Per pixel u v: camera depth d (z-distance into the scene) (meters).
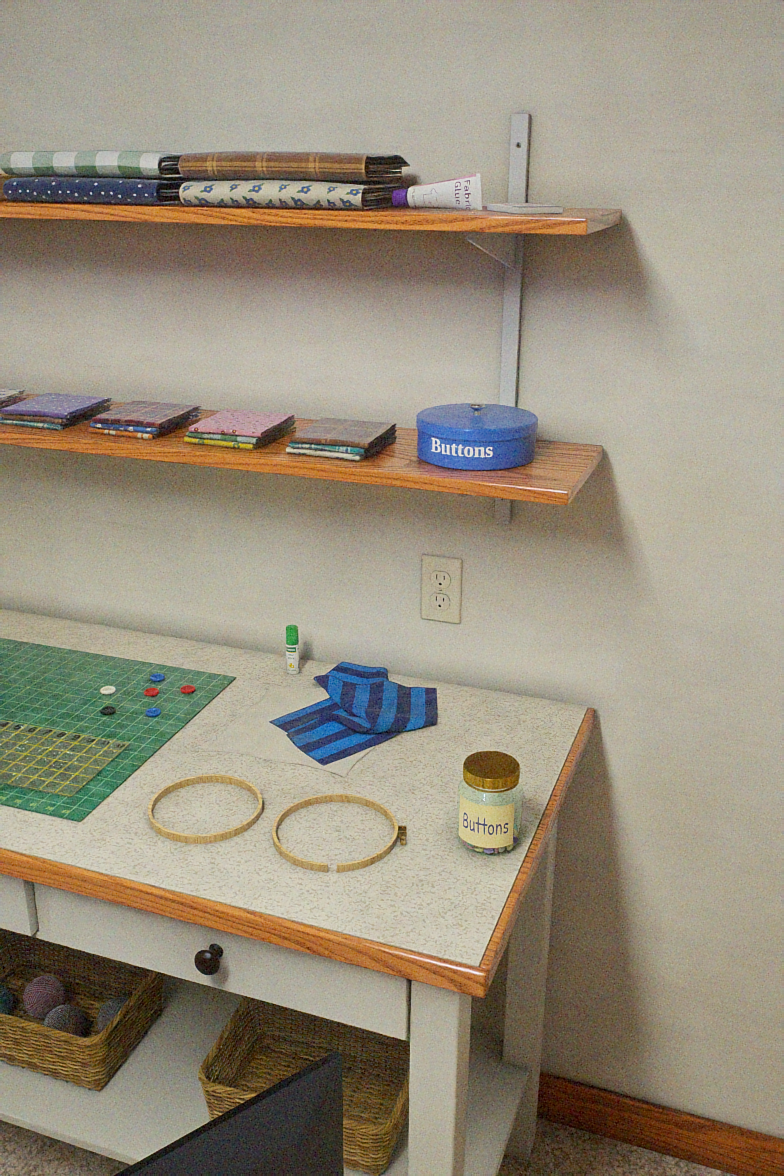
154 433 1.617
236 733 1.671
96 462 1.953
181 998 2.092
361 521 1.811
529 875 1.364
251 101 1.633
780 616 1.625
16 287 1.885
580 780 1.836
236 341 1.777
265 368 1.775
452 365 1.666
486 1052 1.971
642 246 1.514
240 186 1.427
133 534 1.979
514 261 1.566
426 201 1.429
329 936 1.241
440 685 1.829
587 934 1.937
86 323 1.862
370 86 1.566
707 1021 1.913
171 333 1.812
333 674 1.862
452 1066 1.297
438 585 1.794
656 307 1.535
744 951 1.840
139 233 1.770
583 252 1.544
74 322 1.869
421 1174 1.377
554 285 1.573
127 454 1.598
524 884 1.338
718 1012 1.899
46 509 2.027
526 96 1.499
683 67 1.422
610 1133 2.056
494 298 1.609
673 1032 1.946
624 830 1.840
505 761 1.384
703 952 1.868
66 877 1.356
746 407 1.540
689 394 1.560
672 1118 1.994
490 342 1.633
